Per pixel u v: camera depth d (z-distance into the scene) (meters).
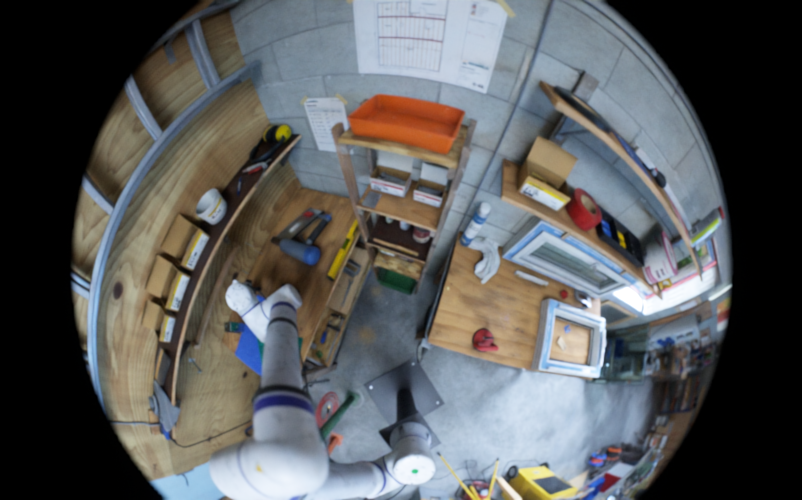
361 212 0.849
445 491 1.076
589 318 0.844
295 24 0.251
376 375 1.566
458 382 1.549
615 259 0.449
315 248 0.952
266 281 0.964
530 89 0.333
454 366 1.603
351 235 1.018
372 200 0.816
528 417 1.377
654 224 0.362
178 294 0.432
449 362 1.617
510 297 0.965
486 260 0.990
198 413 0.550
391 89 0.494
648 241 0.443
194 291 0.469
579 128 0.345
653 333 0.831
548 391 1.464
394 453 0.550
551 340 0.810
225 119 0.470
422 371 1.576
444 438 1.347
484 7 0.161
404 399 1.211
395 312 1.773
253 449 0.162
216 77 0.256
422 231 1.030
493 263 0.992
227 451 0.156
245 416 1.038
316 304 0.932
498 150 0.575
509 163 0.558
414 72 0.418
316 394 1.470
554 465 1.064
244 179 0.655
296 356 0.417
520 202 0.495
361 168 0.911
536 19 0.130
